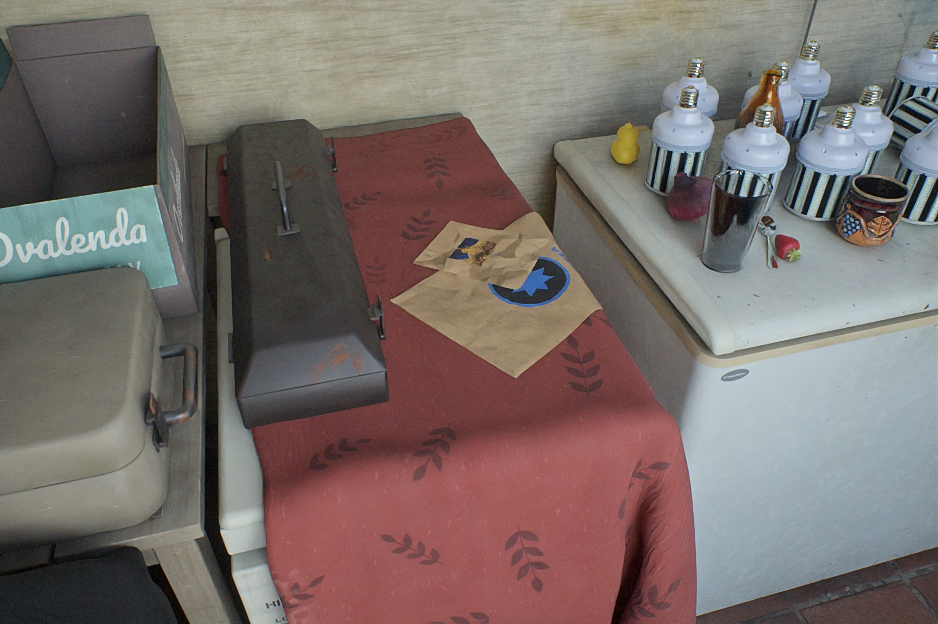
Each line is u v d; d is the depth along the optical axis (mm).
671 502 856
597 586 897
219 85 1358
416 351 923
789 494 1355
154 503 728
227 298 1020
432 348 927
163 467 751
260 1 1288
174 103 1295
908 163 1187
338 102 1439
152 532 721
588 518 843
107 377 696
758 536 1426
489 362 905
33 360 716
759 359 1069
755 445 1217
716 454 1202
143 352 754
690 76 1333
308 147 1180
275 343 800
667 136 1233
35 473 648
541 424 813
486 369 896
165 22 1268
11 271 840
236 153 1188
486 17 1415
